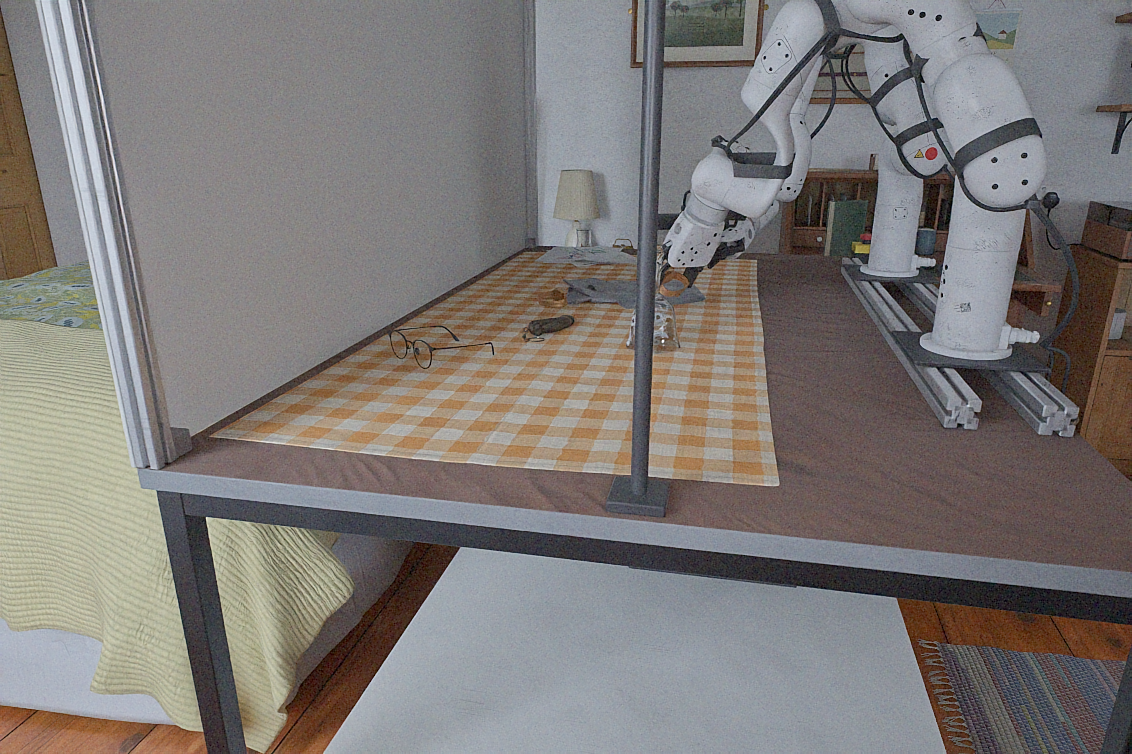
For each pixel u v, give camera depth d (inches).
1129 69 104.66
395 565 82.90
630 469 33.48
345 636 73.83
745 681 55.04
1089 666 69.80
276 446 35.95
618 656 57.59
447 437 36.89
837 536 28.22
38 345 61.08
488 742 49.55
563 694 53.74
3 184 141.74
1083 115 107.54
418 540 32.23
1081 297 107.88
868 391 43.58
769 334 55.37
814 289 70.54
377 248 55.05
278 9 41.54
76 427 52.59
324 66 46.46
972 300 42.92
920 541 27.89
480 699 53.25
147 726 62.76
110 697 61.66
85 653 60.83
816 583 29.01
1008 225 41.59
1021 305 99.87
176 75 34.44
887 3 39.93
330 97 47.38
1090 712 64.24
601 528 29.75
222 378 39.07
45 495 52.72
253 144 40.23
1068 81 106.64
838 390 43.73
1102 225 103.16
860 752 48.84
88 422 52.63
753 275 76.72
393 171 56.73
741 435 37.22
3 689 63.39
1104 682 67.70
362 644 72.74
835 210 94.88
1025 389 39.45
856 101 112.59
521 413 39.94
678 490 31.73
